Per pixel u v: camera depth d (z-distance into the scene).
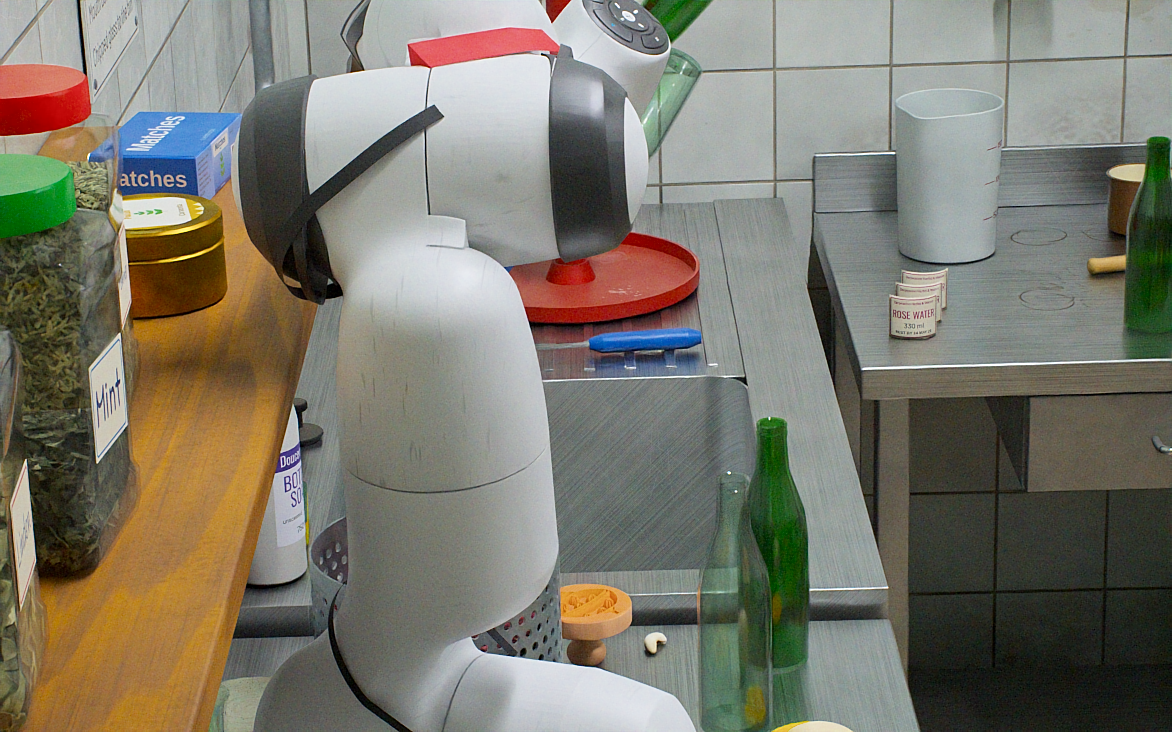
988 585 3.850
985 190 3.407
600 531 3.081
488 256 1.430
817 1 3.572
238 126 1.842
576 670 1.514
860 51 3.595
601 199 1.431
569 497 3.067
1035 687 3.799
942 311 3.261
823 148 3.638
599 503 3.069
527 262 1.471
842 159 3.624
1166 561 3.841
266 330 1.537
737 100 3.615
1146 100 3.621
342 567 2.297
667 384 3.023
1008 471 3.794
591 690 1.494
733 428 3.025
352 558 1.467
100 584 1.220
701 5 3.572
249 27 3.159
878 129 3.630
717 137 3.631
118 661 1.147
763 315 3.204
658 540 3.085
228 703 2.163
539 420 1.433
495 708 1.492
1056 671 3.843
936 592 3.853
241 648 2.453
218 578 1.222
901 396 3.099
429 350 1.384
